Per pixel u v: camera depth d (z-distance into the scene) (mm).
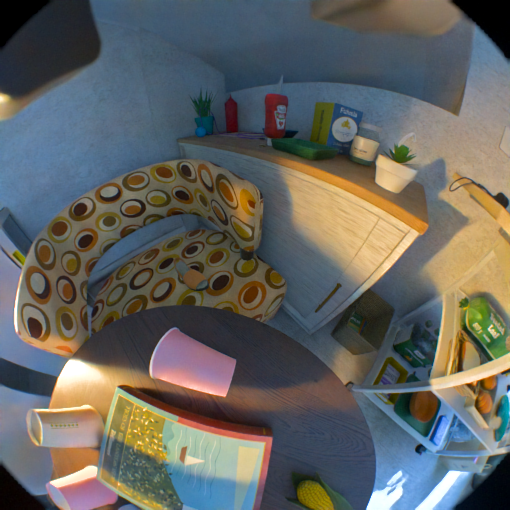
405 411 315
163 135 720
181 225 1240
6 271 173
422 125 240
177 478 81
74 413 97
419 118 235
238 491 75
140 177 472
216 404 189
